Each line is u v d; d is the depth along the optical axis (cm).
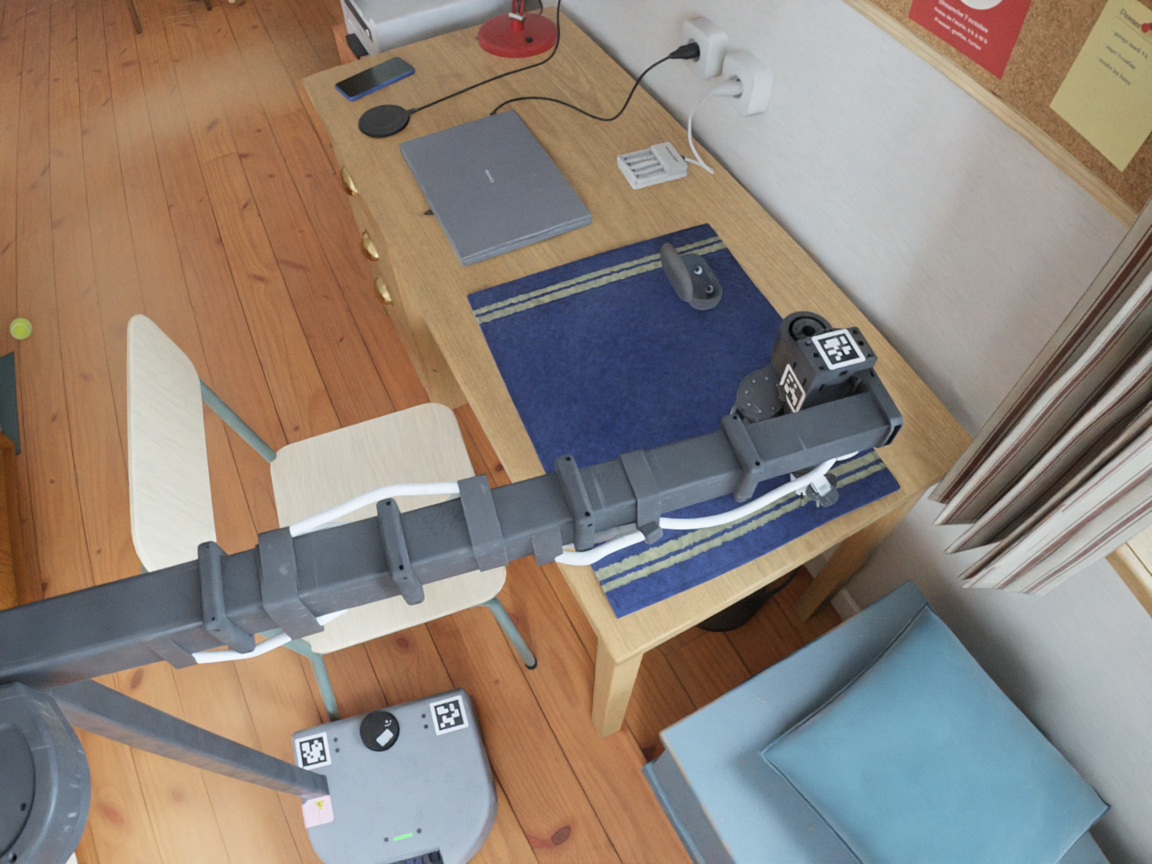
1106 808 87.9
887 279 105.8
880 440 52.5
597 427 97.0
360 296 206.8
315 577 43.9
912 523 124.2
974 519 87.3
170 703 146.7
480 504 46.2
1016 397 71.2
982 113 78.1
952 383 102.0
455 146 124.6
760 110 113.8
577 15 156.4
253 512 171.1
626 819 137.5
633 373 101.6
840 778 88.9
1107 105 62.3
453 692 135.1
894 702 93.2
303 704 148.0
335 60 272.9
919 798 85.4
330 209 226.2
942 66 78.2
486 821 123.9
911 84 85.7
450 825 122.4
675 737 100.4
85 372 192.7
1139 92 58.6
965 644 122.4
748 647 155.9
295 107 256.3
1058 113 67.9
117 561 163.5
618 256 113.3
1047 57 66.1
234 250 217.1
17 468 176.1
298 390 189.7
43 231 224.3
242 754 92.8
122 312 204.3
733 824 94.1
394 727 129.7
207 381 191.1
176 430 91.4
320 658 113.2
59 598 42.3
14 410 185.3
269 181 234.0
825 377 52.0
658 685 151.6
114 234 222.2
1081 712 99.9
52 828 35.8
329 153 241.2
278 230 221.4
